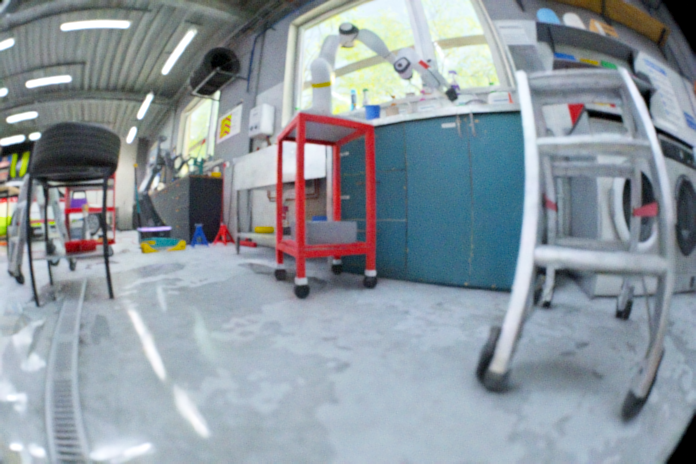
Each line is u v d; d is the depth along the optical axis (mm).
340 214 1595
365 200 1479
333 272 1547
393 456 271
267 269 1701
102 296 829
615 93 256
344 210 1575
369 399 428
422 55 1820
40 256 539
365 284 1224
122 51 2690
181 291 1089
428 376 488
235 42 3466
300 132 1033
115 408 258
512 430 252
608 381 205
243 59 3244
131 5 1591
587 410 181
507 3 1056
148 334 607
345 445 305
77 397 215
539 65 1015
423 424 336
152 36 2715
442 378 471
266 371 525
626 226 527
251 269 1687
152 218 2791
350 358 597
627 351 235
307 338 712
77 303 667
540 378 363
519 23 1067
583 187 857
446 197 1185
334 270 1549
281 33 2765
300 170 1045
